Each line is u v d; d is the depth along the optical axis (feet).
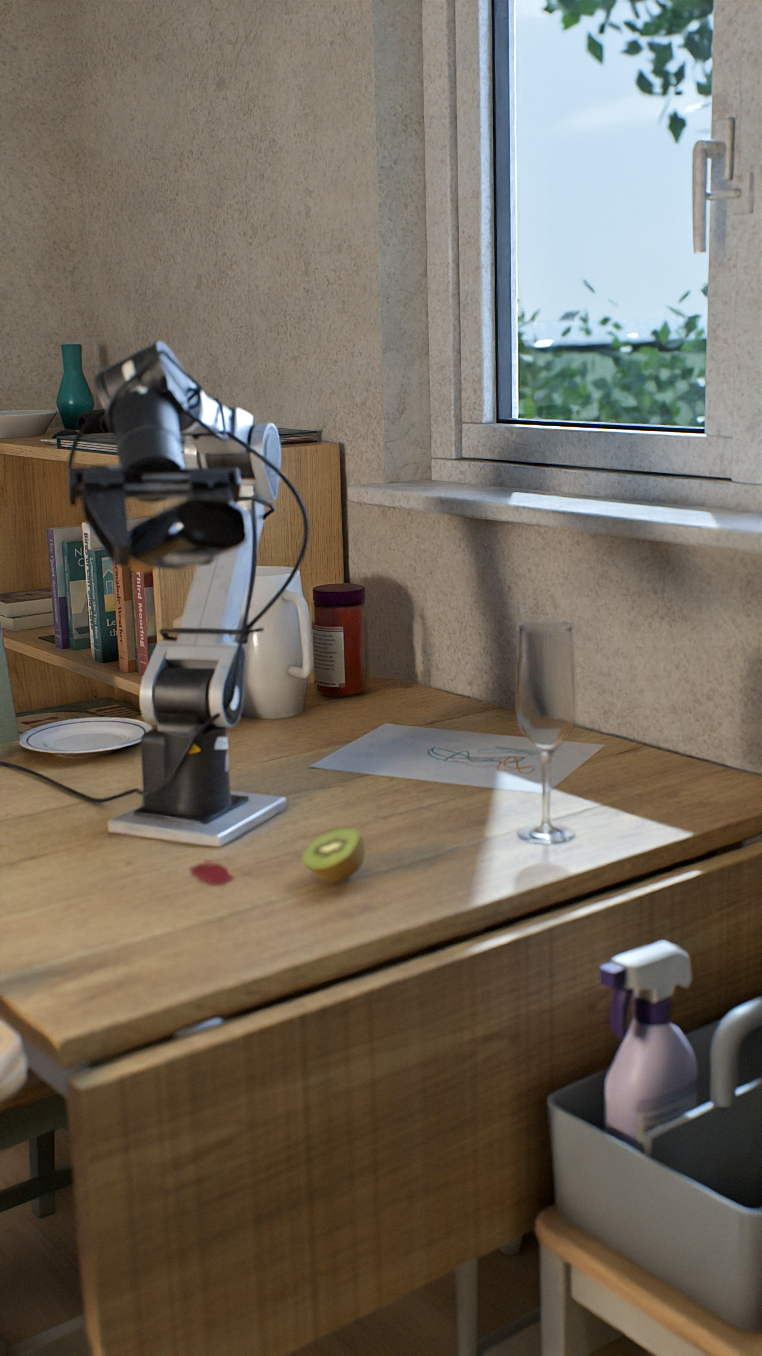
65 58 9.085
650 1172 4.208
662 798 5.416
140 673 7.537
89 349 9.479
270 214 7.755
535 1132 4.656
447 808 5.373
